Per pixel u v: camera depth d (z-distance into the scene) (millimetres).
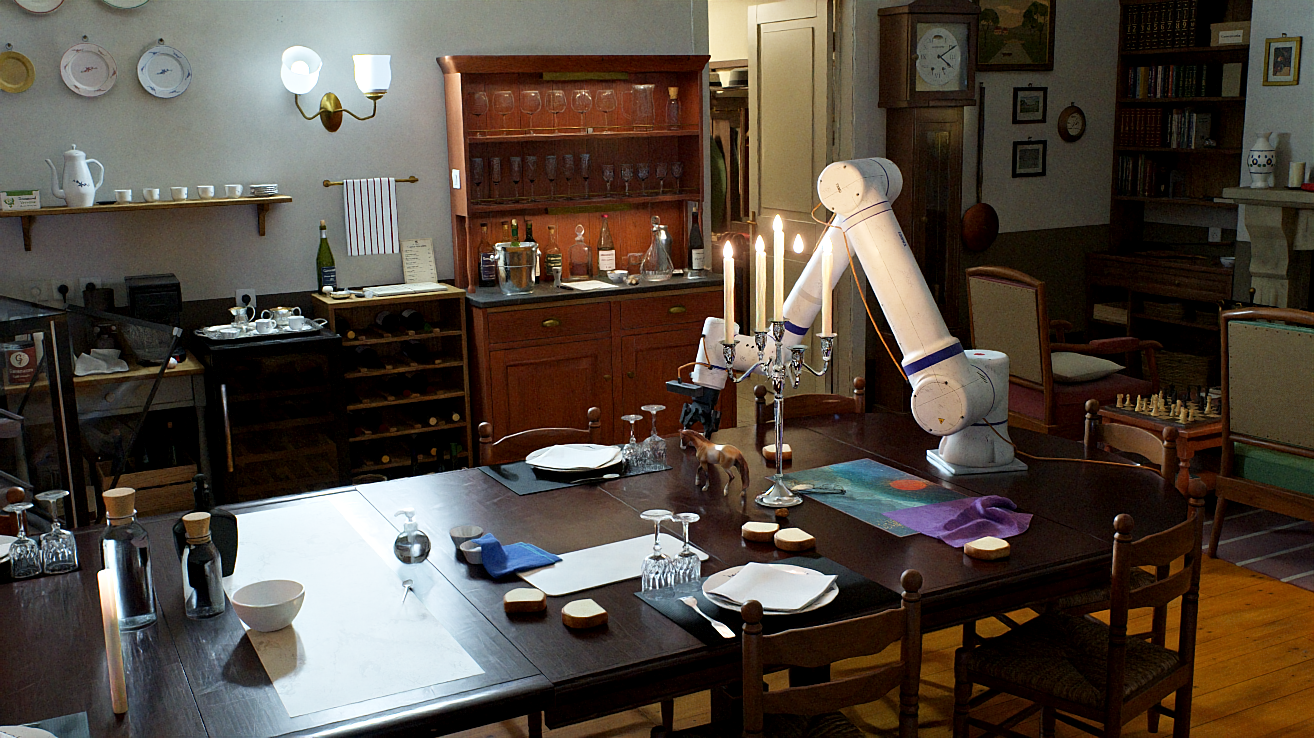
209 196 5221
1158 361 7644
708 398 3648
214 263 5391
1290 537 5036
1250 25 6776
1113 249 7761
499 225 5914
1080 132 7465
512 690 2176
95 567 2809
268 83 5370
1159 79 7318
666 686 2340
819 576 2587
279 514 3148
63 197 4970
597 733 3601
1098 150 7601
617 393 5845
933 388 3219
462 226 5832
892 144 6806
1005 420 3400
